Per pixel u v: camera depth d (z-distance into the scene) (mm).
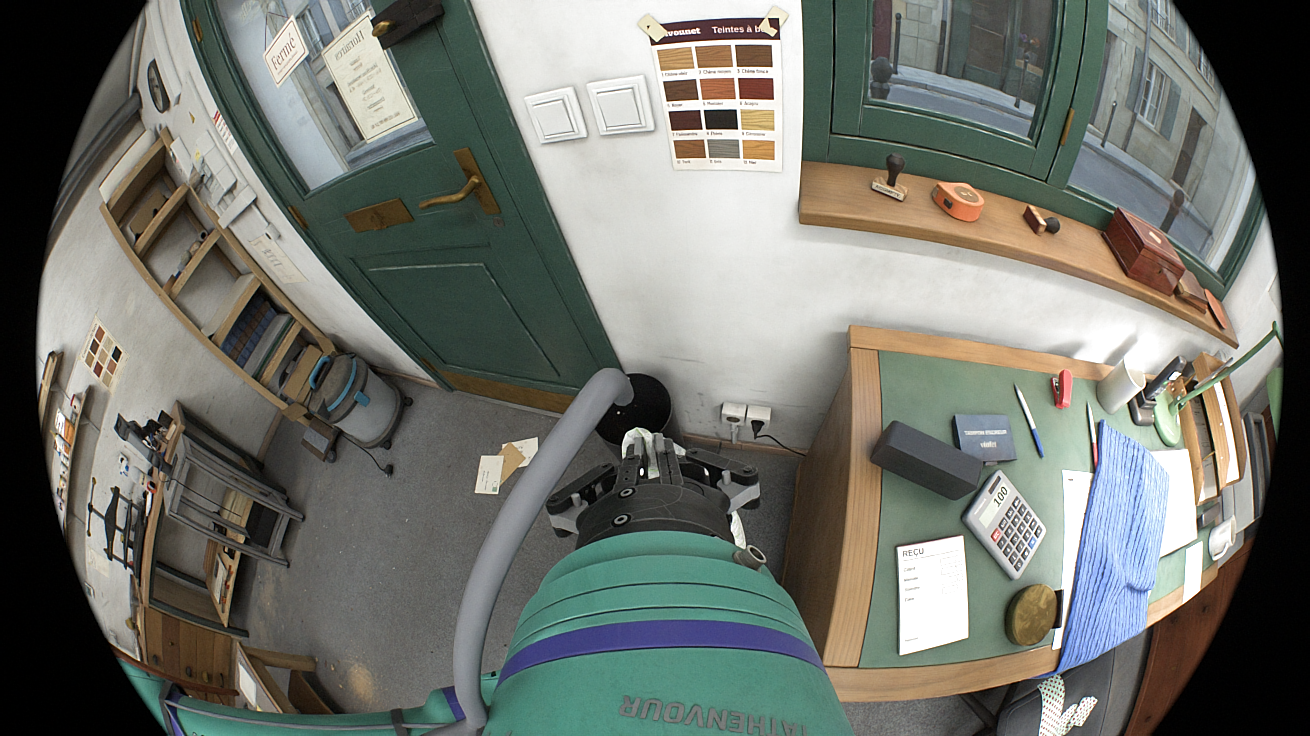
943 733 526
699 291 702
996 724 403
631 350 937
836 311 645
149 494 530
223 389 1334
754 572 98
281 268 1120
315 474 1496
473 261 814
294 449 1628
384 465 1471
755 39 318
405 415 1623
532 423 1485
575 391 1251
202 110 362
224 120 423
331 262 959
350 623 1010
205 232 937
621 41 354
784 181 470
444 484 1376
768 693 53
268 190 674
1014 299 472
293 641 907
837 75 411
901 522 409
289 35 292
